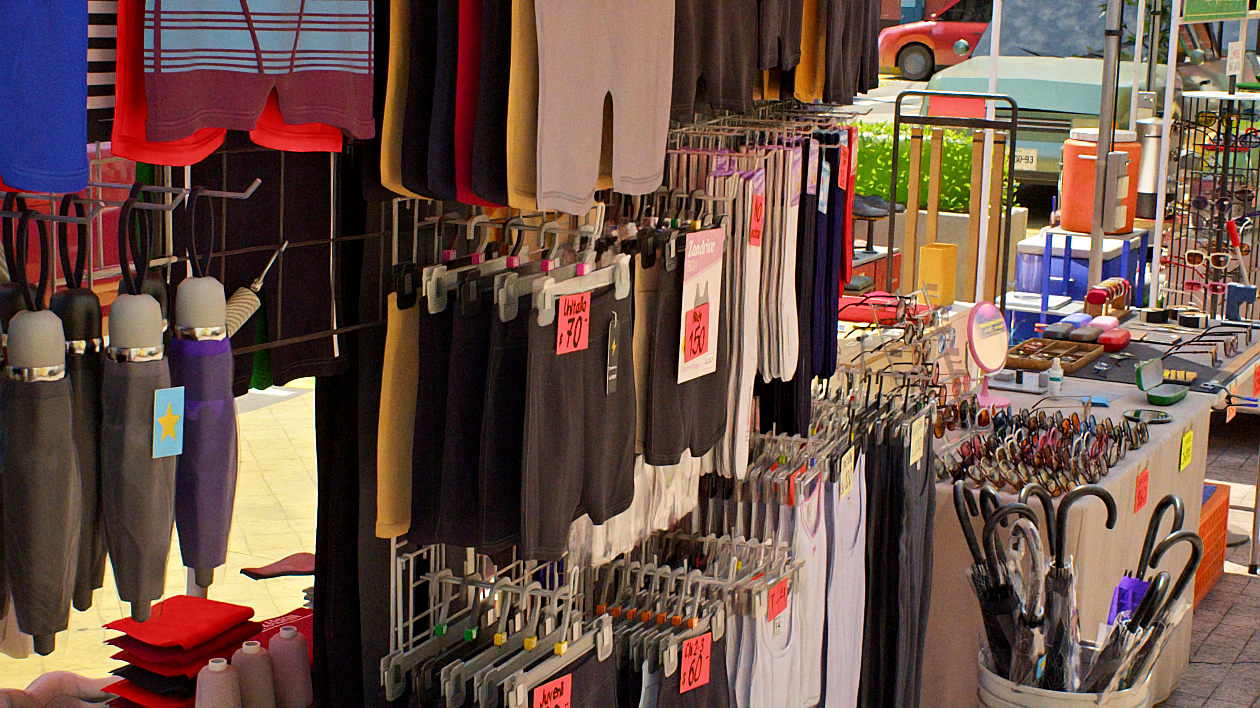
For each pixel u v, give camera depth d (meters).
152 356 1.613
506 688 2.179
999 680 3.668
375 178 2.135
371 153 2.125
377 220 2.301
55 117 1.530
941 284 6.785
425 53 2.100
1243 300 6.157
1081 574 4.098
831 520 3.566
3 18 1.459
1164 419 4.800
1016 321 8.476
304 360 2.176
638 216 2.634
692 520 3.227
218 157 1.997
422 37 2.086
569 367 2.210
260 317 2.147
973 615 4.214
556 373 2.180
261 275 2.055
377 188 2.138
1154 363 5.134
